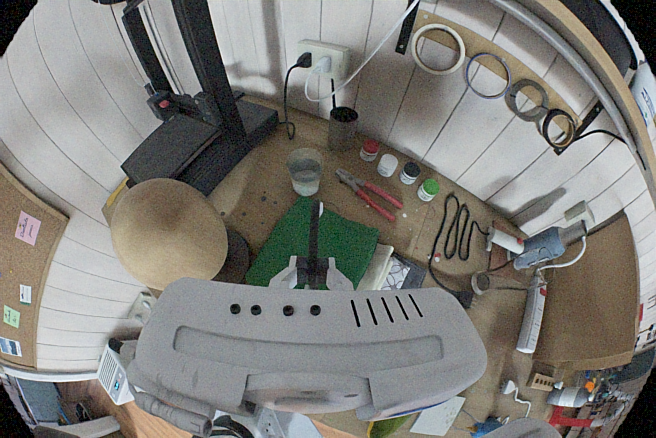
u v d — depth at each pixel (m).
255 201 0.412
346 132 0.420
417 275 0.355
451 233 0.400
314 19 0.288
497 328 0.306
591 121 0.101
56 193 0.217
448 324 0.091
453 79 0.268
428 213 0.418
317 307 0.100
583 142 0.143
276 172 0.446
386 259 0.332
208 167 0.373
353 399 0.064
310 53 0.336
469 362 0.062
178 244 0.160
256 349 0.079
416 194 0.438
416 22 0.206
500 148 0.311
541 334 0.271
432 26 0.186
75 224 0.311
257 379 0.059
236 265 0.335
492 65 0.191
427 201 0.432
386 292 0.116
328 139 0.471
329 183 0.439
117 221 0.128
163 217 0.150
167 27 0.288
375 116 0.447
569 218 0.247
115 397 0.325
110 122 0.320
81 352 0.315
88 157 0.296
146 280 0.151
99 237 0.420
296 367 0.073
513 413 0.193
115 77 0.256
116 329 0.556
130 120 0.382
